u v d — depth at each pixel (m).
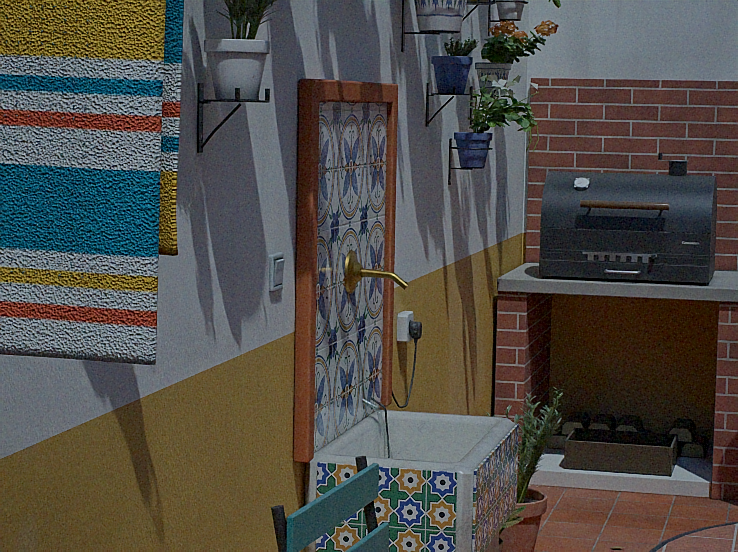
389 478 3.930
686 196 6.242
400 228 4.870
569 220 6.310
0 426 2.459
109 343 1.331
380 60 4.555
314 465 3.978
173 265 3.112
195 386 3.255
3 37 1.326
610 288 6.254
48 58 1.318
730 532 2.810
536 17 6.924
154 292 1.318
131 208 1.313
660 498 6.258
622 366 6.973
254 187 3.553
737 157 6.751
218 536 3.426
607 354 6.983
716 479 6.246
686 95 6.777
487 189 6.194
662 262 6.239
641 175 6.385
